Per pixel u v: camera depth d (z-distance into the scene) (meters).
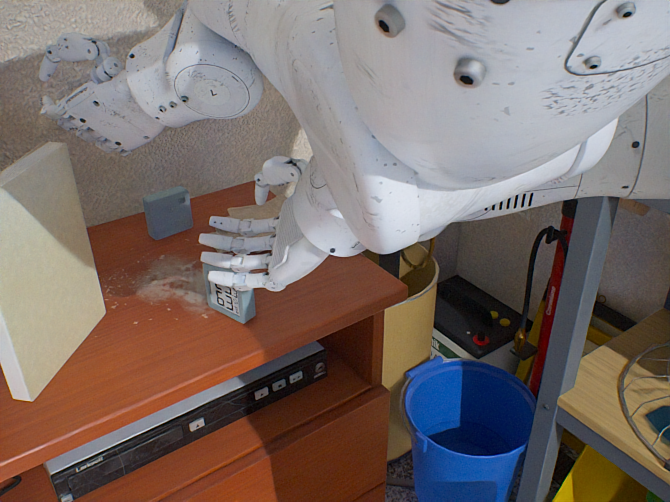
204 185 1.101
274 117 1.127
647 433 0.878
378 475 0.956
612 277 1.251
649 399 0.933
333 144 0.218
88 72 0.914
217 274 0.622
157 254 0.862
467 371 1.214
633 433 0.878
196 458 0.782
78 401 0.627
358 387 0.886
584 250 0.823
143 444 0.747
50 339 0.646
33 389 0.626
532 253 1.122
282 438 0.812
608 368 0.990
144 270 0.828
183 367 0.669
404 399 1.238
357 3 0.136
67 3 0.862
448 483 1.089
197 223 0.935
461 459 1.029
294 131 1.164
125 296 0.779
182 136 1.040
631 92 0.135
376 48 0.141
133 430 0.752
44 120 0.906
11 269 0.578
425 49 0.127
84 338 0.708
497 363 1.411
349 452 0.886
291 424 0.828
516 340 1.214
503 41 0.115
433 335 1.458
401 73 0.141
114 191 1.011
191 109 0.533
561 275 1.126
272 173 0.592
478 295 1.519
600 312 1.276
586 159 0.223
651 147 0.364
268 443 0.806
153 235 0.889
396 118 0.162
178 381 0.651
